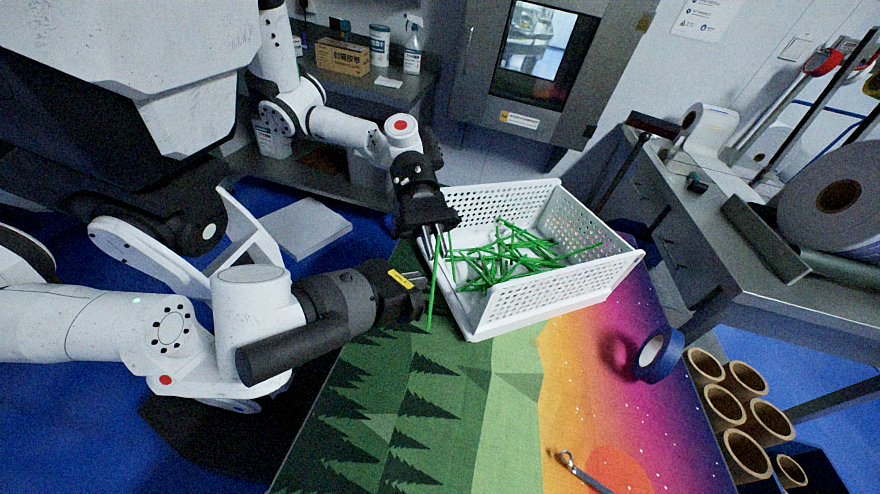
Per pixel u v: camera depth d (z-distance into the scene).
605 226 0.728
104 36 0.233
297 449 0.449
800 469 1.072
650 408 0.592
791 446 1.078
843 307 0.767
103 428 1.007
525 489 0.462
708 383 0.783
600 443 0.529
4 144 0.428
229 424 0.933
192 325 0.321
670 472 0.514
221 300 0.261
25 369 1.087
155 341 0.274
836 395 0.979
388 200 1.832
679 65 1.502
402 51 1.701
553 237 0.890
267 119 0.615
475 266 0.706
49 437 0.968
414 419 0.506
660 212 1.164
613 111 1.692
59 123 0.276
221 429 0.921
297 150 2.067
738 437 0.687
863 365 1.825
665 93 1.588
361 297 0.358
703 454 0.546
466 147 2.007
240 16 0.348
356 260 1.734
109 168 0.326
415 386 0.545
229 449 0.889
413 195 0.553
